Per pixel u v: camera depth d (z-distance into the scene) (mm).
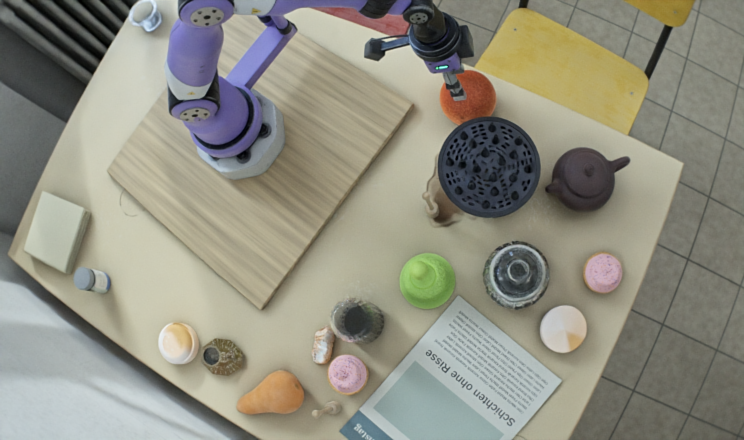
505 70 1312
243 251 994
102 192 1088
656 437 1472
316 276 978
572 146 951
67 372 837
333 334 944
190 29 660
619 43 1747
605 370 1548
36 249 1063
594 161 856
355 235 982
